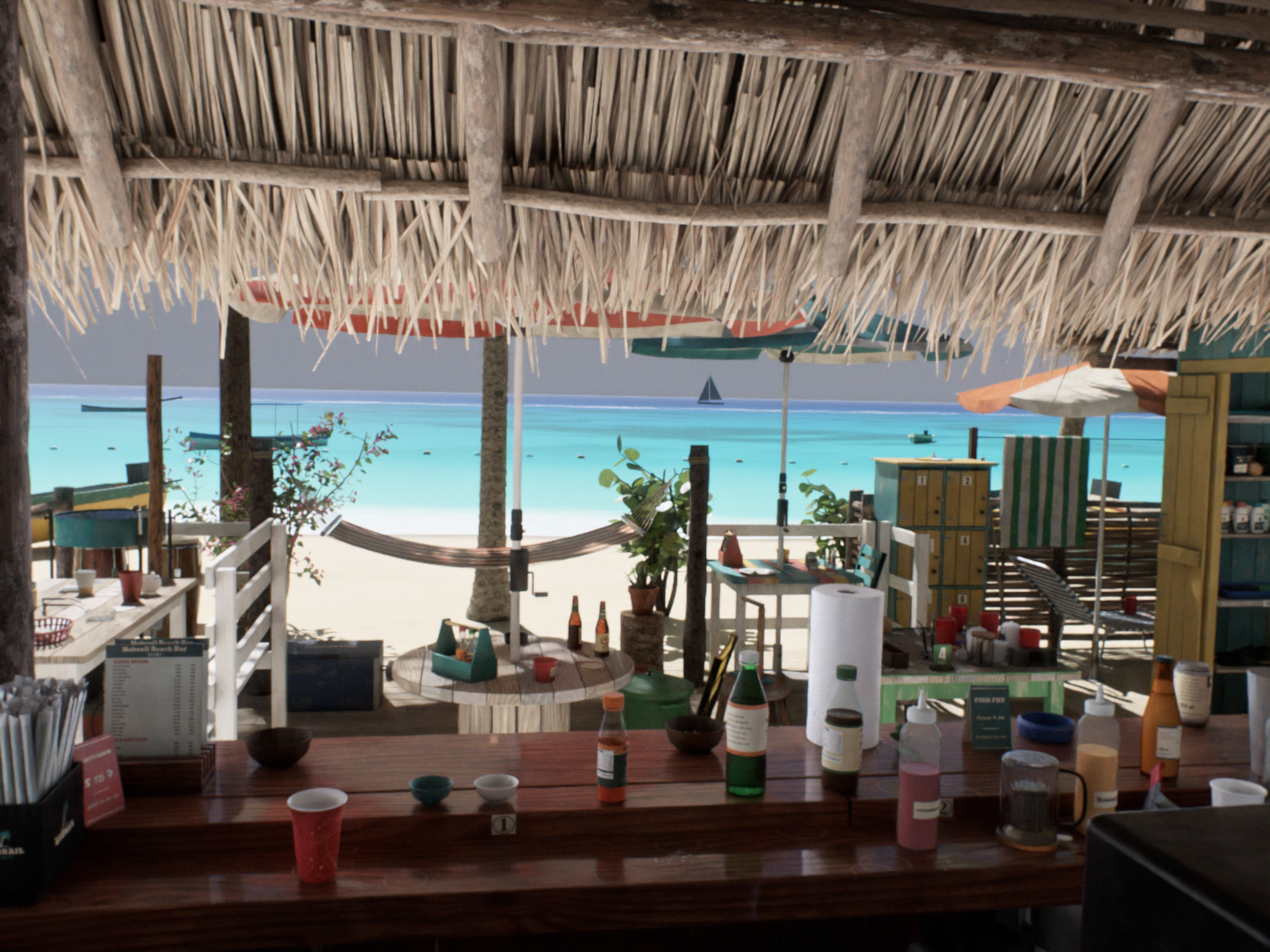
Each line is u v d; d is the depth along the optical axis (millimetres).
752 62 2339
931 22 1719
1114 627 7393
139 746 1737
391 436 8337
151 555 5571
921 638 4890
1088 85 2447
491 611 8654
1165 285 2885
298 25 2215
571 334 5307
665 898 1503
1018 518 7904
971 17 1750
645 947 1937
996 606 8035
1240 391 5911
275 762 1813
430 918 1457
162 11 2155
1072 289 2995
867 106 2276
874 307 3073
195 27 2186
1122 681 7147
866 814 1744
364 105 2338
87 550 6374
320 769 1831
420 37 2241
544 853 1609
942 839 1691
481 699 3930
